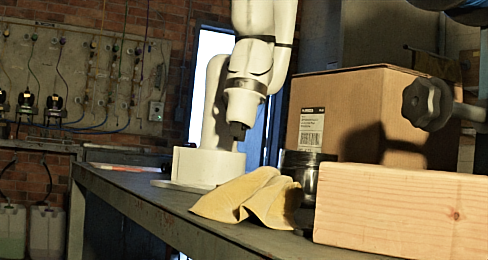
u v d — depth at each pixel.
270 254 0.486
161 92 4.400
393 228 0.510
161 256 3.990
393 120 0.973
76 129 4.050
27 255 3.711
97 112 4.164
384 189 0.518
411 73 0.994
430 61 2.946
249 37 0.972
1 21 3.746
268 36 0.997
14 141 3.480
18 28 3.846
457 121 1.066
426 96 0.631
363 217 0.529
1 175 3.685
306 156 0.943
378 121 0.963
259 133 5.206
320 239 0.557
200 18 4.568
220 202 0.702
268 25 0.979
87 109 4.126
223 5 4.674
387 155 0.968
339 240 0.543
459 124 1.070
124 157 3.845
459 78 3.051
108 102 4.113
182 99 4.533
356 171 0.537
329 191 0.554
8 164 3.723
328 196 0.554
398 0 3.190
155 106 4.317
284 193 0.727
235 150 1.113
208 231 0.630
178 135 4.526
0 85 3.803
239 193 0.724
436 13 3.366
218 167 1.069
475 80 3.053
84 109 4.079
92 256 3.749
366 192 0.529
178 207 0.774
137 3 4.323
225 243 0.584
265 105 5.132
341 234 0.543
